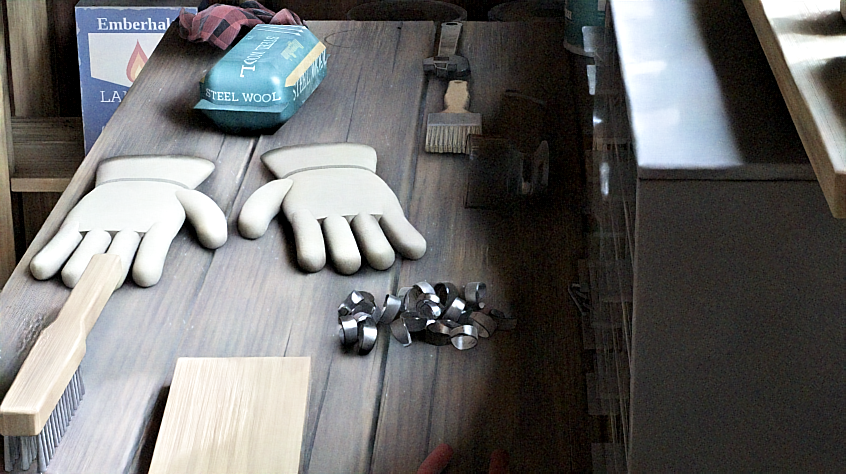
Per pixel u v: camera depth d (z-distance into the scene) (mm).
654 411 953
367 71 2093
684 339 939
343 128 1911
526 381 1376
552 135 1887
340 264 1554
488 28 2254
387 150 1848
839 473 960
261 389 1321
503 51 2163
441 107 1973
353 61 2130
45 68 3020
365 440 1294
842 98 847
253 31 1973
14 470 1258
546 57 2140
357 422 1318
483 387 1368
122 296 1525
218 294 1526
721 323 936
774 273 926
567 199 1721
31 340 1448
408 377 1384
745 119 972
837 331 935
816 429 953
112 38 2796
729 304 932
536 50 2166
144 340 1447
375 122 1928
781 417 951
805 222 917
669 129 958
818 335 936
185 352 1425
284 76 1871
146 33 2791
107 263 1463
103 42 2798
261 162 1818
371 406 1342
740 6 1178
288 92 1871
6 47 3137
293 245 1622
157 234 1590
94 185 1764
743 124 964
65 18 3116
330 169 1731
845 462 958
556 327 1463
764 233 919
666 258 926
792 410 950
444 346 1432
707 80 1035
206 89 1879
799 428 953
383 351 1433
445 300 1512
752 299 931
